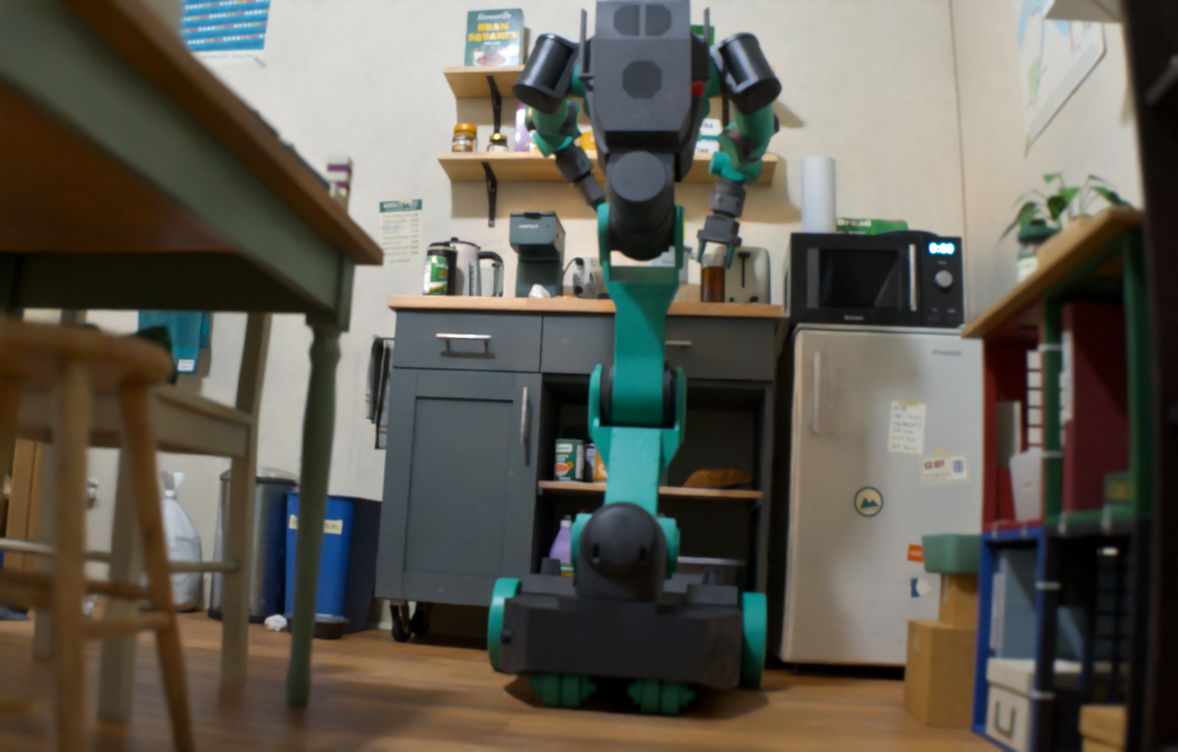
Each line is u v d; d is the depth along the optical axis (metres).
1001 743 1.488
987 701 1.638
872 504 2.496
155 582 1.230
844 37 3.268
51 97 0.935
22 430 1.825
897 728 1.704
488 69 3.306
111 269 1.879
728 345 2.708
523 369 2.823
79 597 1.002
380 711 1.683
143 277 1.861
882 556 2.471
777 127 2.492
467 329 2.875
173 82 1.123
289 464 3.467
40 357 1.093
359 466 3.411
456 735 1.515
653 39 2.161
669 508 3.107
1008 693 1.477
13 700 1.429
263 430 3.506
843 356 2.569
